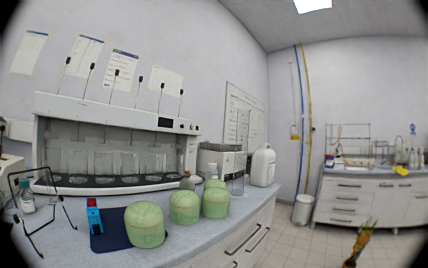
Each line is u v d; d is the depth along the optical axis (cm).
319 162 182.9
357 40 132.8
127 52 73.2
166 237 27.5
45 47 26.2
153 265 16.9
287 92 236.9
